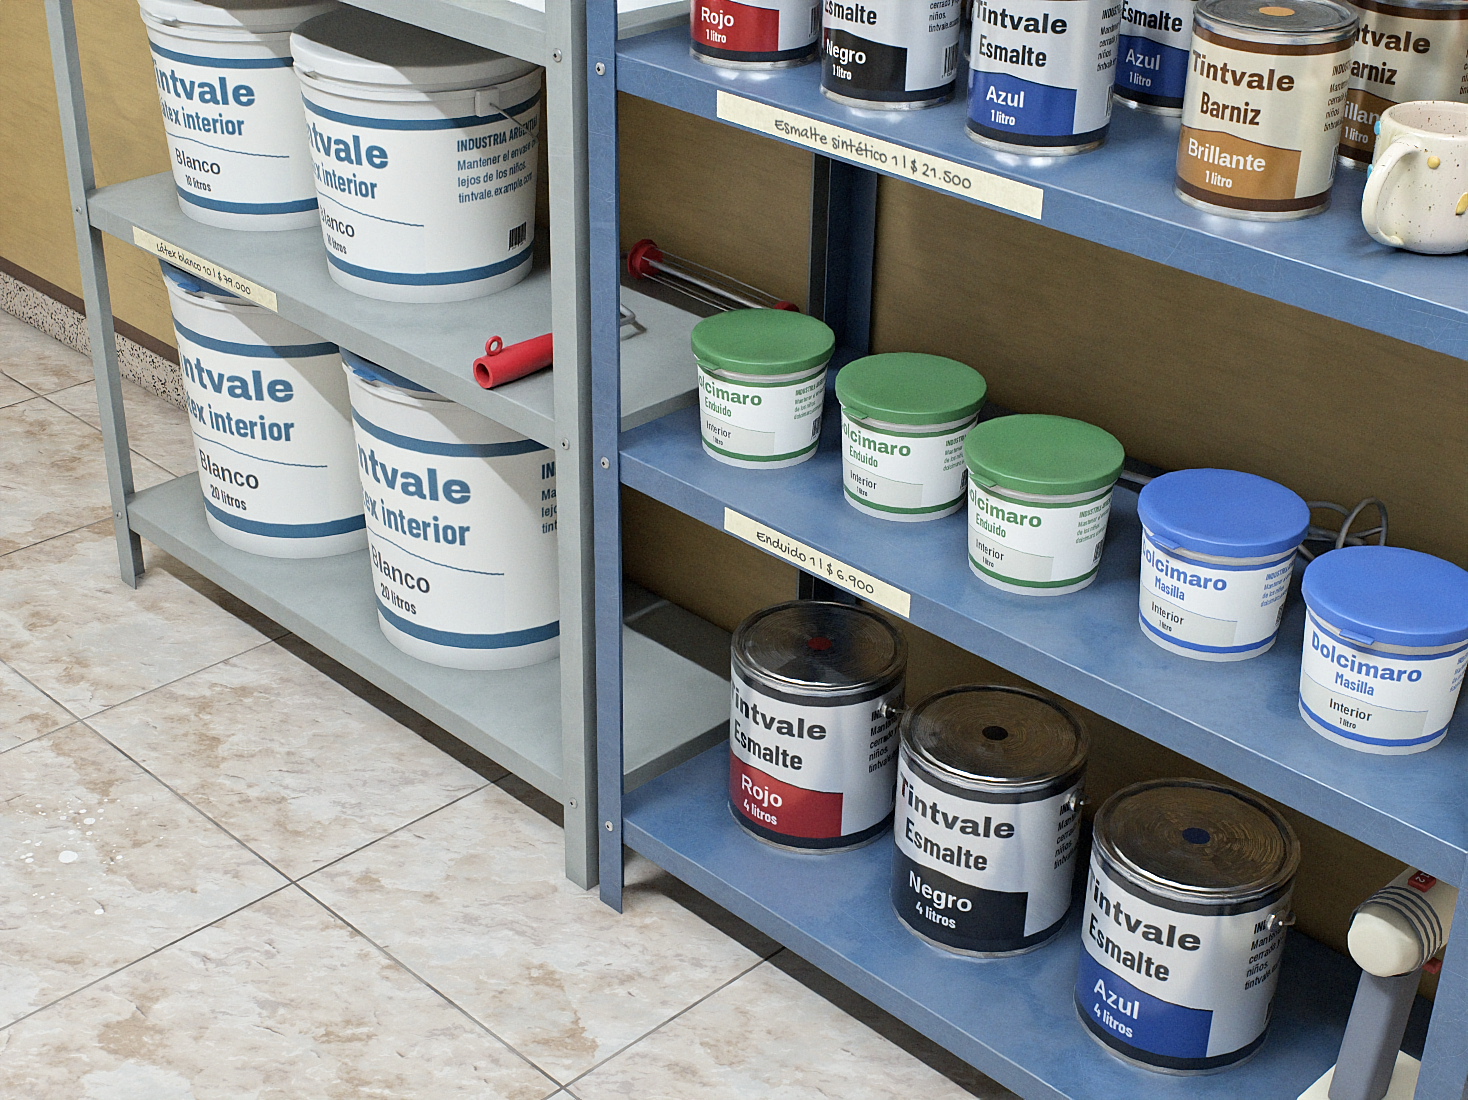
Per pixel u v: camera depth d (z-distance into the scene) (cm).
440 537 234.1
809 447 197.1
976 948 199.1
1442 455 177.3
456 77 216.9
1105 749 215.5
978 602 174.9
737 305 230.6
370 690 260.9
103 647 268.6
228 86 238.9
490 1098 199.2
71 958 215.8
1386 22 151.4
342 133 221.7
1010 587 176.3
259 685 261.4
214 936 219.2
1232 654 167.1
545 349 212.7
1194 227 145.4
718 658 245.7
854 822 212.3
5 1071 201.3
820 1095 200.3
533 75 224.6
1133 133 163.7
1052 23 153.7
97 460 314.8
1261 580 163.9
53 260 346.0
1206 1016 182.9
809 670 207.1
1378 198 137.0
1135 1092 184.1
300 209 247.9
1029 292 203.1
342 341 226.3
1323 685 156.6
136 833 234.5
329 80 219.2
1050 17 153.5
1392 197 140.0
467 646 240.9
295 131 242.9
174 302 254.9
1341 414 183.0
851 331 220.5
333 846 233.0
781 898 206.9
